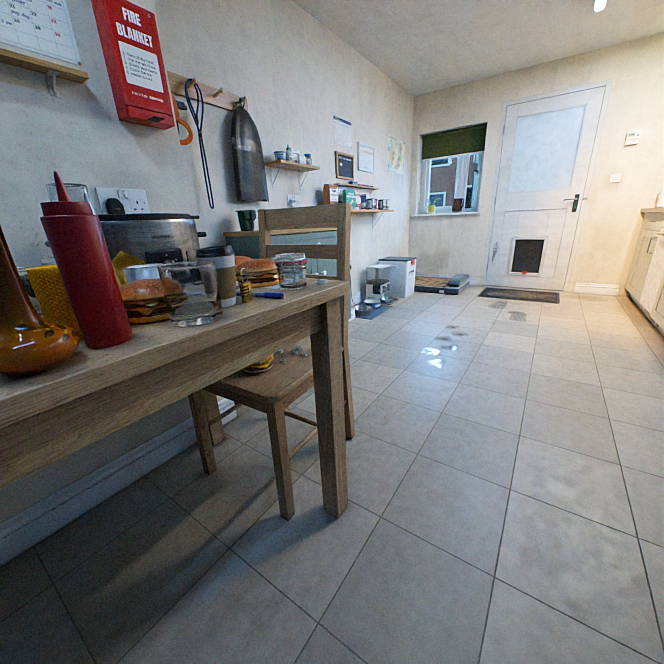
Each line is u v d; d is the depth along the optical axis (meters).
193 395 1.048
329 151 2.675
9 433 0.319
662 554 0.824
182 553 0.887
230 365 0.546
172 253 0.770
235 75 1.838
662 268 2.299
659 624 0.683
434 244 4.277
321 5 2.149
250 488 1.100
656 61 2.695
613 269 3.298
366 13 2.254
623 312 2.796
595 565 0.808
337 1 2.116
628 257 3.201
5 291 0.304
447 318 2.847
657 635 0.666
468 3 2.188
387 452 1.242
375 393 1.669
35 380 0.314
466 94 3.547
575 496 1.009
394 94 3.448
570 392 1.594
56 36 0.802
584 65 2.951
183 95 1.599
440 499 1.023
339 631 0.702
